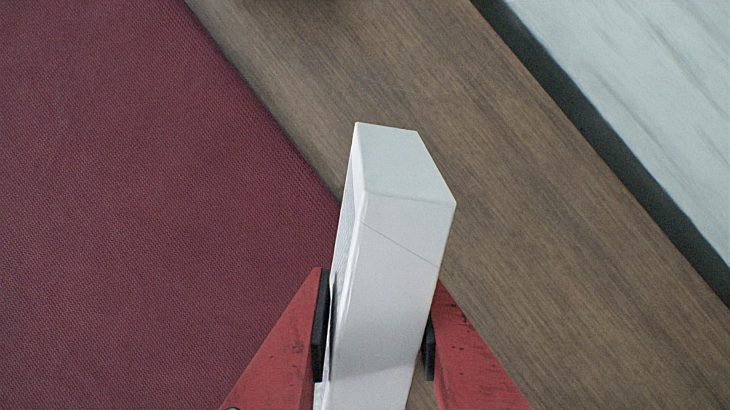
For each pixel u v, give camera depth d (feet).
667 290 1.129
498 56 1.185
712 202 1.049
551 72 1.257
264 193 1.163
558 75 1.238
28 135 1.194
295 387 0.333
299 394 0.328
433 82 1.186
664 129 1.026
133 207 1.171
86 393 1.141
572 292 1.136
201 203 1.166
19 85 1.204
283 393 0.329
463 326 0.389
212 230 1.160
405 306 0.373
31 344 1.154
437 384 0.373
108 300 1.156
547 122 1.169
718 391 1.108
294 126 1.189
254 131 1.174
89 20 1.211
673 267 1.133
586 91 1.179
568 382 1.121
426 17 1.199
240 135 1.175
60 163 1.186
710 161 0.971
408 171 0.389
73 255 1.167
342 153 1.180
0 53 1.212
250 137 1.173
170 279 1.155
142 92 1.193
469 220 1.157
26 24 1.216
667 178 1.130
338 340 0.382
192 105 1.186
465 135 1.173
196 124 1.182
